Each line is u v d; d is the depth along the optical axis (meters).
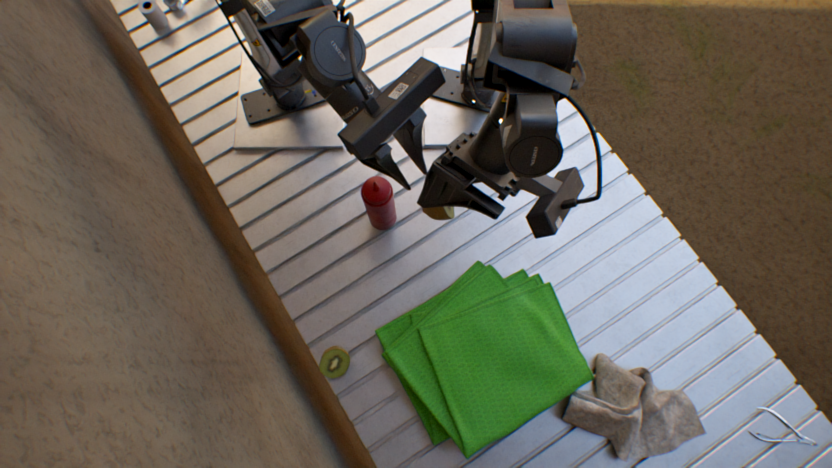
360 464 1.114
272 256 1.043
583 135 1.096
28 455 0.306
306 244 1.047
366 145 0.535
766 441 0.933
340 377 0.980
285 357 1.059
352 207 1.066
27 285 0.403
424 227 1.052
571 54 0.528
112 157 0.784
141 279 0.615
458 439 0.888
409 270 1.030
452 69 1.116
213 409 0.587
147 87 1.424
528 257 1.032
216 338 0.738
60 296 0.436
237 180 1.086
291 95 1.056
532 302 0.958
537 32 0.510
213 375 0.646
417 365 0.927
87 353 0.424
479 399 0.902
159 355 0.542
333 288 1.024
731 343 0.982
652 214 1.049
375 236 1.050
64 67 0.825
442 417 0.900
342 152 1.097
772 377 0.964
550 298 0.962
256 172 1.089
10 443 0.299
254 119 1.095
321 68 0.530
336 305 1.015
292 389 0.960
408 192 1.071
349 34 0.523
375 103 0.531
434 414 0.901
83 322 0.445
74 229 0.531
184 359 0.594
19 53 0.677
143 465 0.404
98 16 1.365
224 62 1.158
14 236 0.425
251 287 1.152
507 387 0.911
